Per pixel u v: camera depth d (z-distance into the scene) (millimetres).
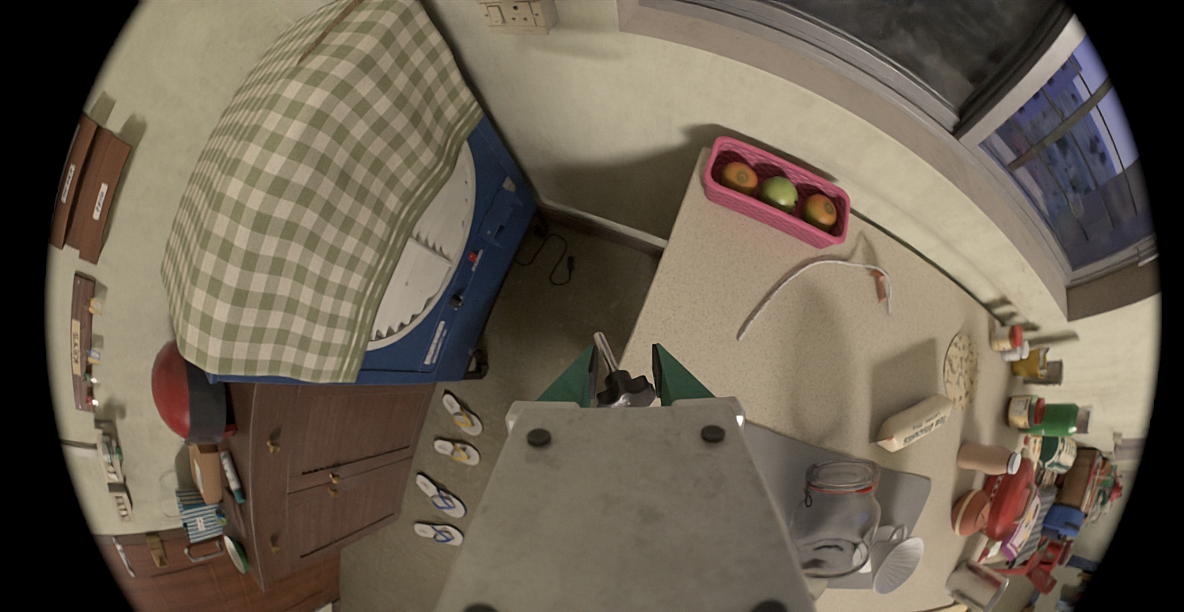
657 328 515
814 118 387
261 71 284
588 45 430
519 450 81
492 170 790
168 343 279
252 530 388
